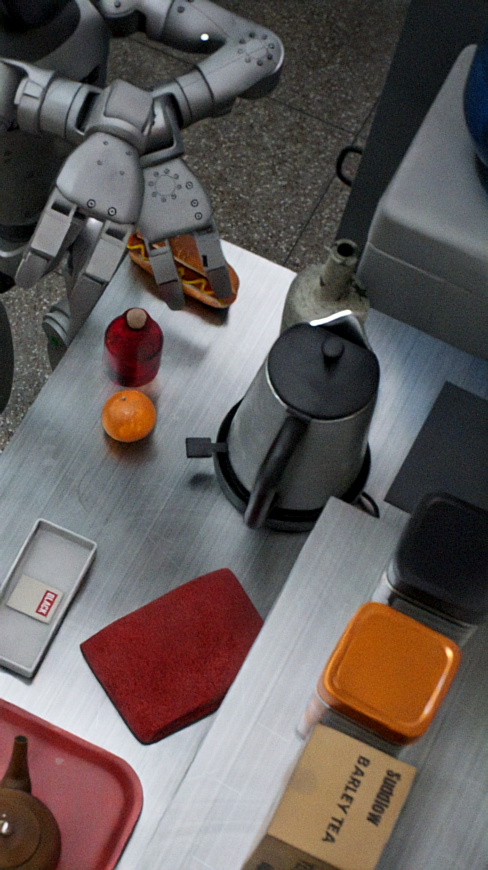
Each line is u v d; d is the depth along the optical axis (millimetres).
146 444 1750
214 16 1727
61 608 1664
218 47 1743
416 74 2122
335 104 3076
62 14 1712
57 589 1673
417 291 1891
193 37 1733
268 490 1538
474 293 1838
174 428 1758
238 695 1084
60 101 1474
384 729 960
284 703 1081
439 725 1074
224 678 1612
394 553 1006
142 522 1710
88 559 1665
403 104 2185
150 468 1737
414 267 1856
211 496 1722
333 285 1672
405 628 982
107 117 1419
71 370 1790
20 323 2865
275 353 1545
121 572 1685
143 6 1737
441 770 1060
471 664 1092
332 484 1638
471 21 1989
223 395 1775
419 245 1814
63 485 1729
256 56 1707
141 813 1574
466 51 1891
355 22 3166
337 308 1702
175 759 1598
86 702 1624
